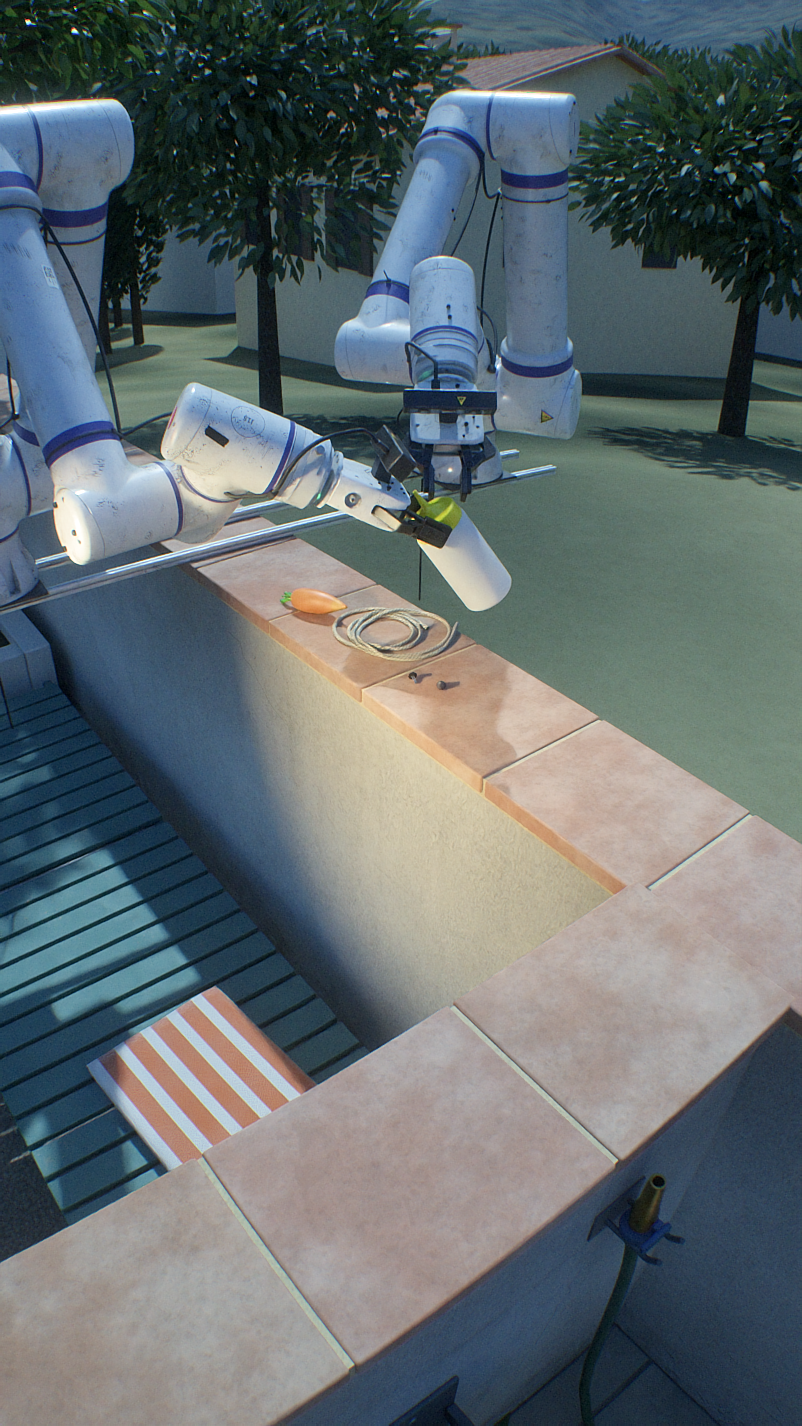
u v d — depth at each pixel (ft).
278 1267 2.249
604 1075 2.750
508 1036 2.884
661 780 3.987
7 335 3.461
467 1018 2.961
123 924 6.316
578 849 3.629
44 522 8.635
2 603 5.166
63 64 6.779
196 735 7.006
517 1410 4.482
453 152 4.834
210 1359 2.019
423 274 4.099
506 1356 3.404
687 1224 3.971
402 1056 2.822
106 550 3.565
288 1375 1.994
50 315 3.456
